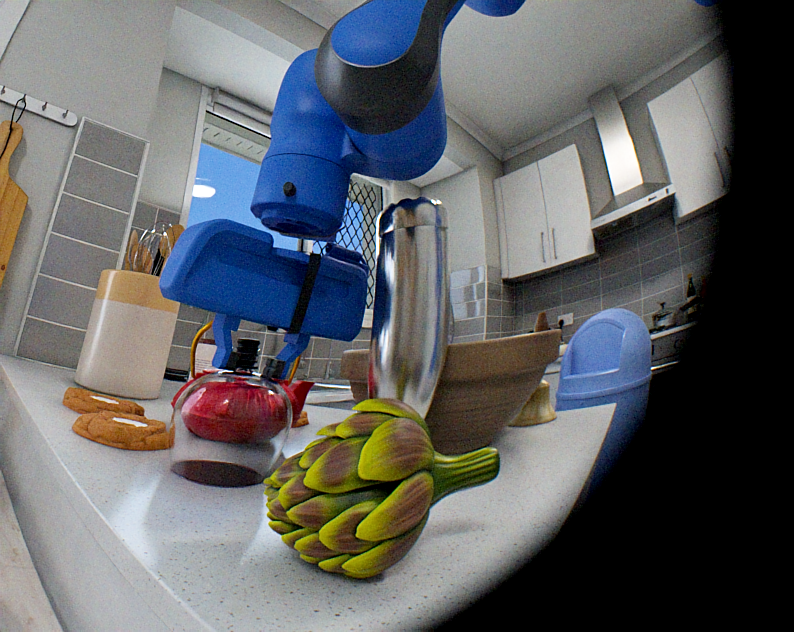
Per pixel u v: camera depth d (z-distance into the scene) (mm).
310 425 454
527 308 1521
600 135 1273
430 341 215
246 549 112
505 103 1775
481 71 1657
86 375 617
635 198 846
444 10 234
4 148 952
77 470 216
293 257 305
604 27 1017
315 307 305
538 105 1668
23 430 417
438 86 242
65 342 838
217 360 292
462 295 1678
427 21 232
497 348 208
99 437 302
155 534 130
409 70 225
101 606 111
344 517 83
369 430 115
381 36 238
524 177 1742
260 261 314
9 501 301
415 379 205
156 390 617
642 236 851
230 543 120
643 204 768
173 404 405
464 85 1790
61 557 180
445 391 226
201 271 299
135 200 1047
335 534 79
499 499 87
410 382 205
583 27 1103
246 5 1560
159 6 1375
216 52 1734
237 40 1639
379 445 100
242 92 1936
